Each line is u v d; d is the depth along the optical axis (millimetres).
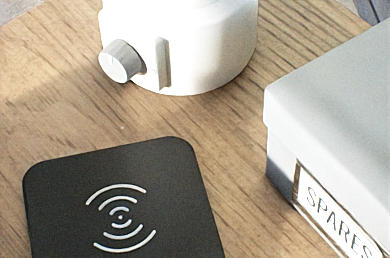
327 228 440
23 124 501
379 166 393
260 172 478
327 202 426
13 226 460
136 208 456
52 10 556
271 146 451
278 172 458
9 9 1628
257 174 477
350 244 427
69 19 551
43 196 462
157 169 471
